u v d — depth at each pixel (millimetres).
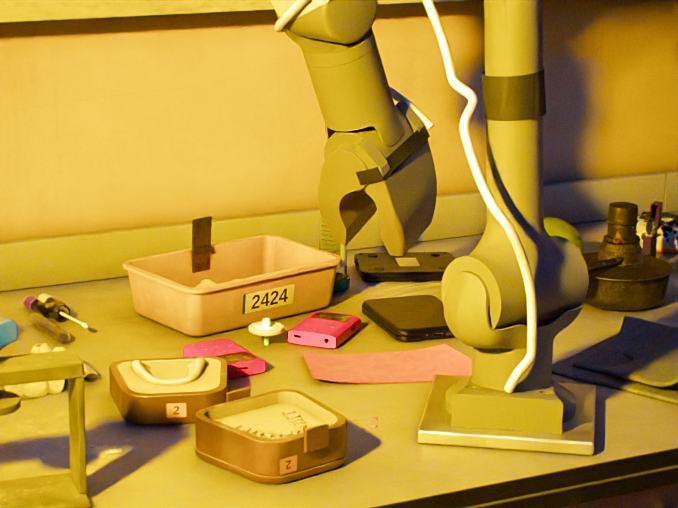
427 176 1579
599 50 2024
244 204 1859
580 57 2014
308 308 1674
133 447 1333
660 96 2081
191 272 1709
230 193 1848
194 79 1797
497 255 1335
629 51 2044
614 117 2057
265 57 1828
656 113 2085
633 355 1539
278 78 1841
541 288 1344
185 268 1704
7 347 1565
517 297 1328
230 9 1731
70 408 1234
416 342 1597
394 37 1894
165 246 1807
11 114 1716
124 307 1691
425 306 1666
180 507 1223
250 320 1630
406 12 1893
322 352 1564
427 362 1534
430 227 1952
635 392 1467
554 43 1992
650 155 2096
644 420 1406
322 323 1601
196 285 1715
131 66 1761
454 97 1948
